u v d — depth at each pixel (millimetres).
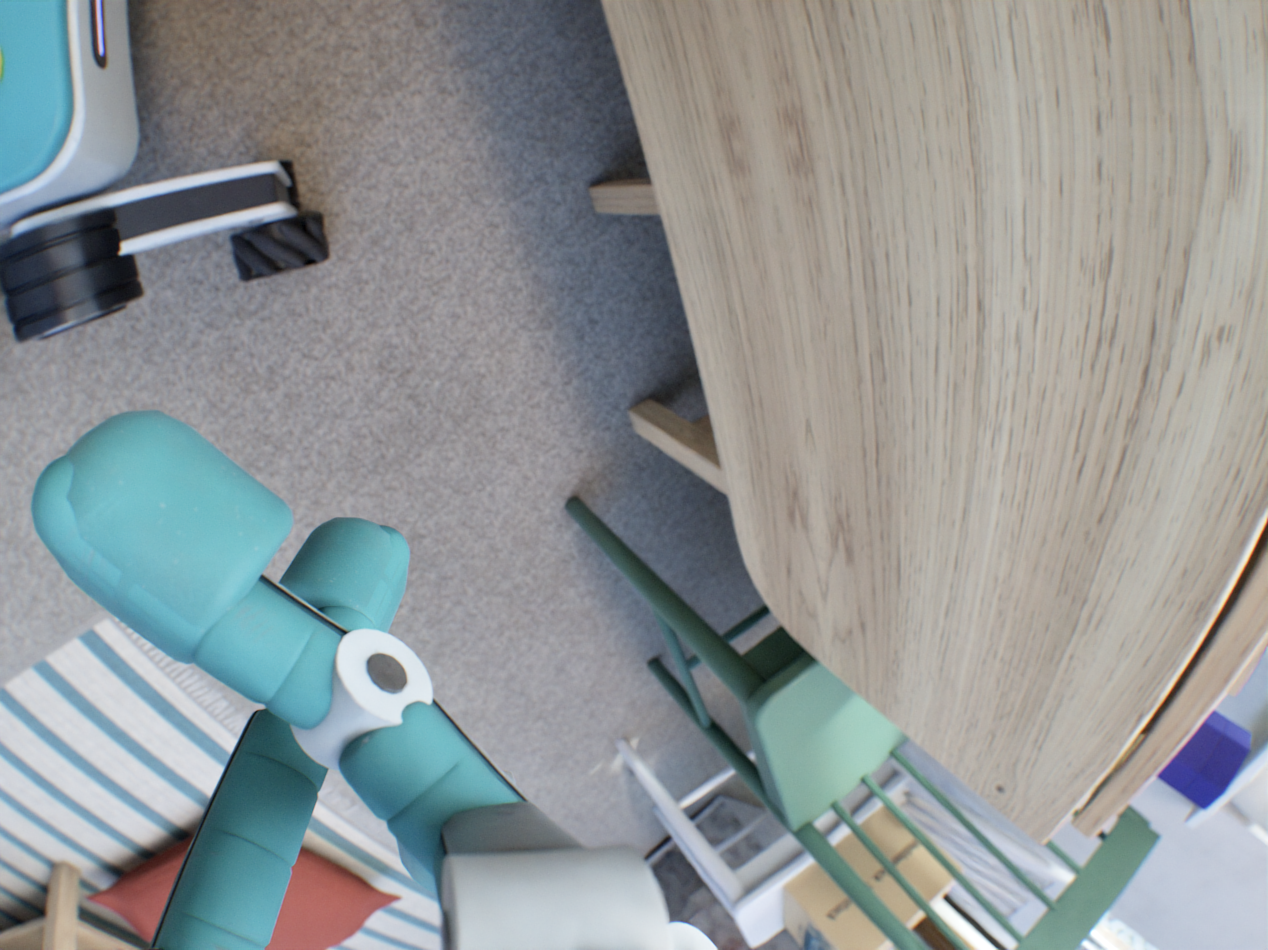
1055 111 131
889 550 323
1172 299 127
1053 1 111
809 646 492
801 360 315
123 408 499
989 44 137
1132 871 490
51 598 499
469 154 602
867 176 211
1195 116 94
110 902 564
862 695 441
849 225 234
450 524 767
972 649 289
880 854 647
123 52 204
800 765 590
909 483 281
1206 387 126
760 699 494
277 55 455
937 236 197
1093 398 168
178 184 266
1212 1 72
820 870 823
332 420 637
